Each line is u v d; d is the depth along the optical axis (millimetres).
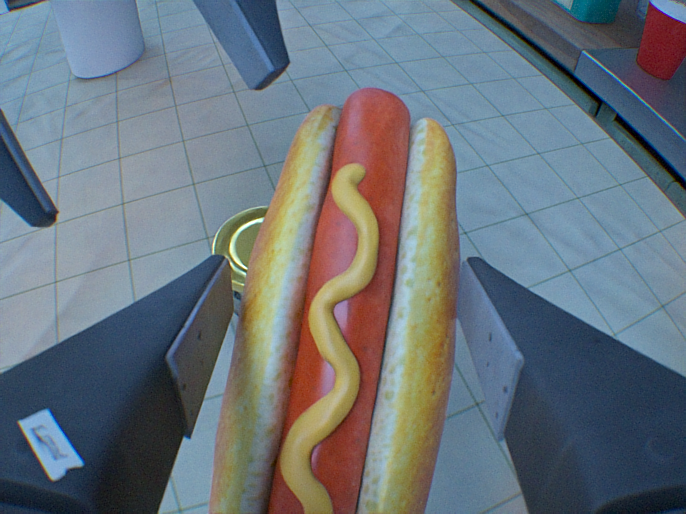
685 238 358
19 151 75
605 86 523
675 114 465
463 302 116
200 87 457
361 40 527
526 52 655
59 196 358
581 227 358
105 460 54
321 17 565
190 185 369
